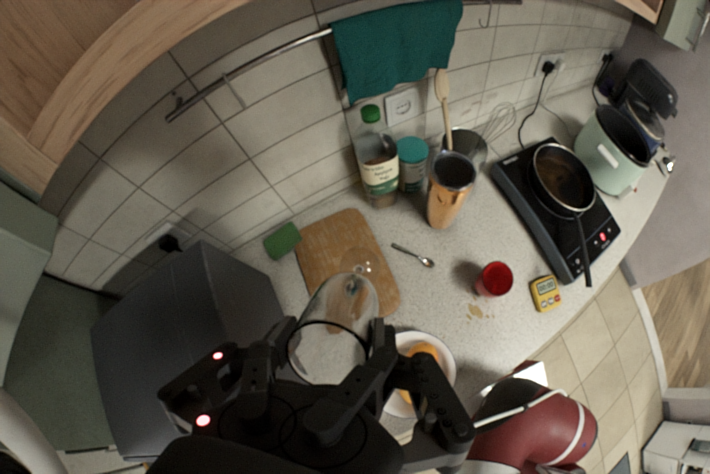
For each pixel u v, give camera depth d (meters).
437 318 0.509
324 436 0.066
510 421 0.251
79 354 0.325
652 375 0.700
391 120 0.500
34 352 0.194
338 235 0.607
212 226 0.539
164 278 0.359
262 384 0.091
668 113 0.306
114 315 0.360
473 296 0.508
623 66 0.506
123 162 0.291
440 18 0.266
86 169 0.249
